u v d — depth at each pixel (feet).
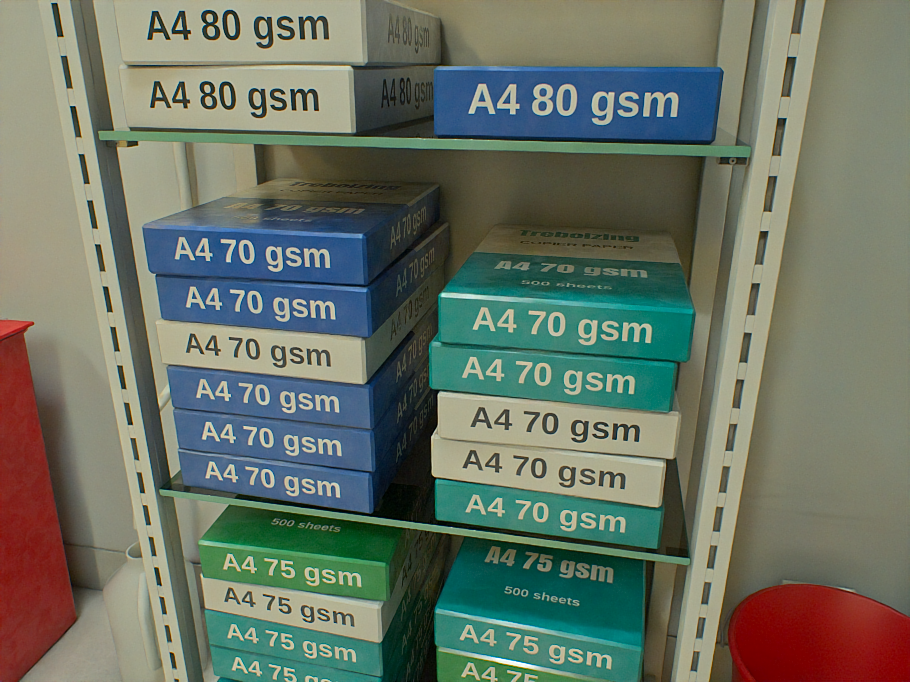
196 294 2.170
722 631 2.871
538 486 2.155
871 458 2.957
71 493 3.974
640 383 1.967
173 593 2.605
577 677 2.377
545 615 2.405
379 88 2.028
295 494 2.354
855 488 3.017
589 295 1.988
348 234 2.010
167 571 2.566
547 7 2.591
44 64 3.105
